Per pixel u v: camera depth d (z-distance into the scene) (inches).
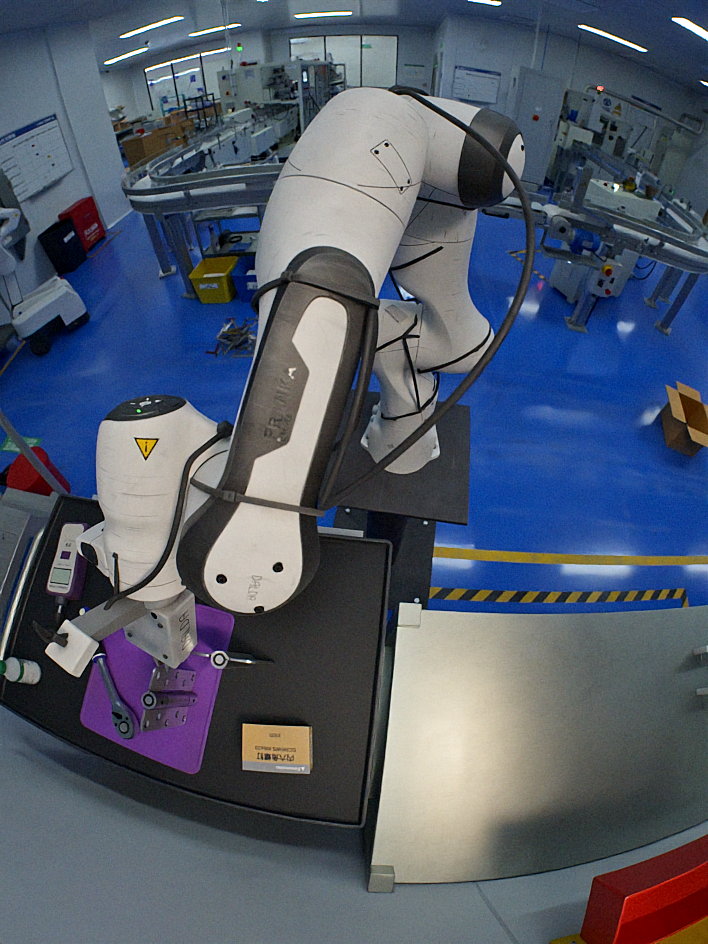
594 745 16.69
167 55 241.65
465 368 22.74
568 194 69.55
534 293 105.40
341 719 18.96
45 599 21.80
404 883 13.09
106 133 120.21
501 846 13.87
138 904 7.22
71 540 23.08
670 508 65.18
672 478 69.18
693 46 53.28
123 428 9.63
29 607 21.32
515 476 69.77
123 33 108.00
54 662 19.42
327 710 19.24
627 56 123.10
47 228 110.79
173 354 89.28
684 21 37.01
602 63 147.28
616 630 20.57
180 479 11.23
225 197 74.10
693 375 88.98
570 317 98.59
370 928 8.78
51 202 108.72
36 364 91.41
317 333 8.13
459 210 14.64
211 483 10.14
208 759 17.28
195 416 11.30
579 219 67.87
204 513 8.56
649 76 139.49
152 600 11.94
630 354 91.68
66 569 21.88
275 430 8.34
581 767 16.04
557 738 17.28
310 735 17.57
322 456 9.03
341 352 8.50
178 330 94.76
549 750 16.93
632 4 45.42
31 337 86.58
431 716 18.62
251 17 154.12
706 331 104.34
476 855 13.70
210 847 14.51
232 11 126.75
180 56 246.02
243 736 16.88
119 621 11.15
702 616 20.25
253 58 243.79
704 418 69.44
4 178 73.64
